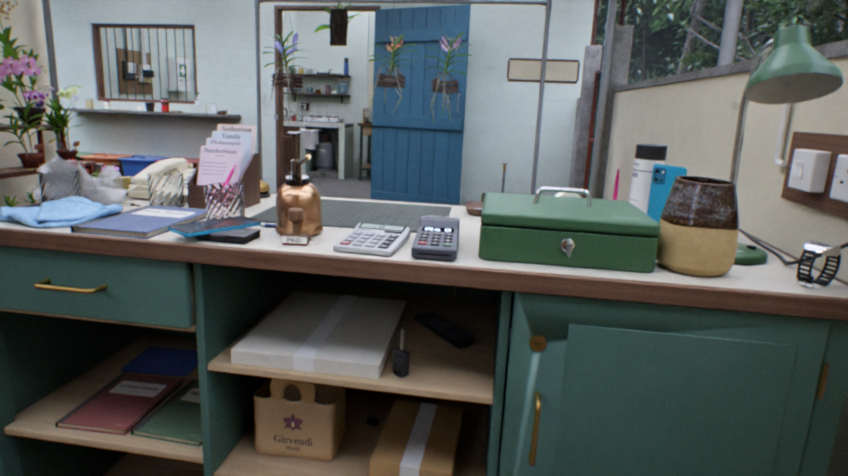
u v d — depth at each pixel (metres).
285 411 1.166
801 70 0.796
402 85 3.405
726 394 0.888
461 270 0.910
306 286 1.546
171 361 1.516
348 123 8.517
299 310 1.286
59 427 1.199
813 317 0.833
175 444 1.157
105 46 6.486
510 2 3.160
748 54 13.630
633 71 31.021
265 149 5.667
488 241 0.948
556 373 0.931
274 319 1.227
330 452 1.171
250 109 5.604
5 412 1.192
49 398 1.313
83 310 1.065
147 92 7.296
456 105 4.921
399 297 1.487
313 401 1.152
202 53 5.564
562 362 0.926
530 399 0.949
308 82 8.802
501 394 0.977
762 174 1.435
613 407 0.925
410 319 1.336
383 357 1.073
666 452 0.926
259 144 3.592
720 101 1.745
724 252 0.884
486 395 0.994
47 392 1.331
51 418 1.233
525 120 5.178
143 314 1.044
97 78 5.834
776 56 0.839
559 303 0.905
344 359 1.048
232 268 1.149
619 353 0.903
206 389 1.078
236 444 1.227
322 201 1.447
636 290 0.869
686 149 2.031
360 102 8.731
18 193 3.806
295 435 1.175
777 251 1.108
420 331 1.267
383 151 5.388
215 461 1.133
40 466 1.327
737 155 1.025
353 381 1.027
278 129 5.599
